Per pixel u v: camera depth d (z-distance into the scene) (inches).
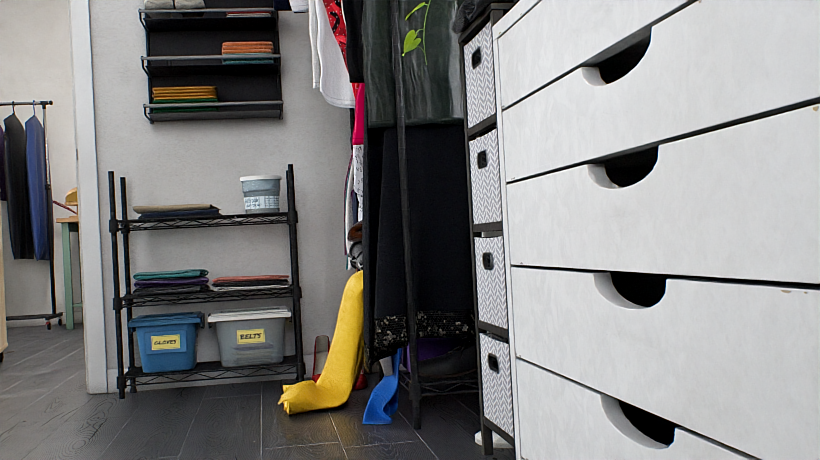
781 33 17.81
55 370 155.23
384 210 88.18
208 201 129.42
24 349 195.22
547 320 33.61
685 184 22.16
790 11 17.47
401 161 87.48
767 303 18.80
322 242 131.91
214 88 123.49
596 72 28.88
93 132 126.48
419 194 89.89
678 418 23.20
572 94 29.72
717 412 21.15
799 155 17.43
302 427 94.89
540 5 32.53
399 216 88.18
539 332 34.68
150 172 128.21
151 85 127.95
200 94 123.09
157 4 120.18
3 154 256.38
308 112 132.02
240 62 124.10
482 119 73.62
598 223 28.02
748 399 19.75
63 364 163.47
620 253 26.41
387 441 86.06
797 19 17.26
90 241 126.08
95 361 125.82
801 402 17.78
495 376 73.32
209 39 129.65
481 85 73.08
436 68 88.90
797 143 17.47
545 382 34.25
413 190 89.32
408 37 74.54
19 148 252.95
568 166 31.05
